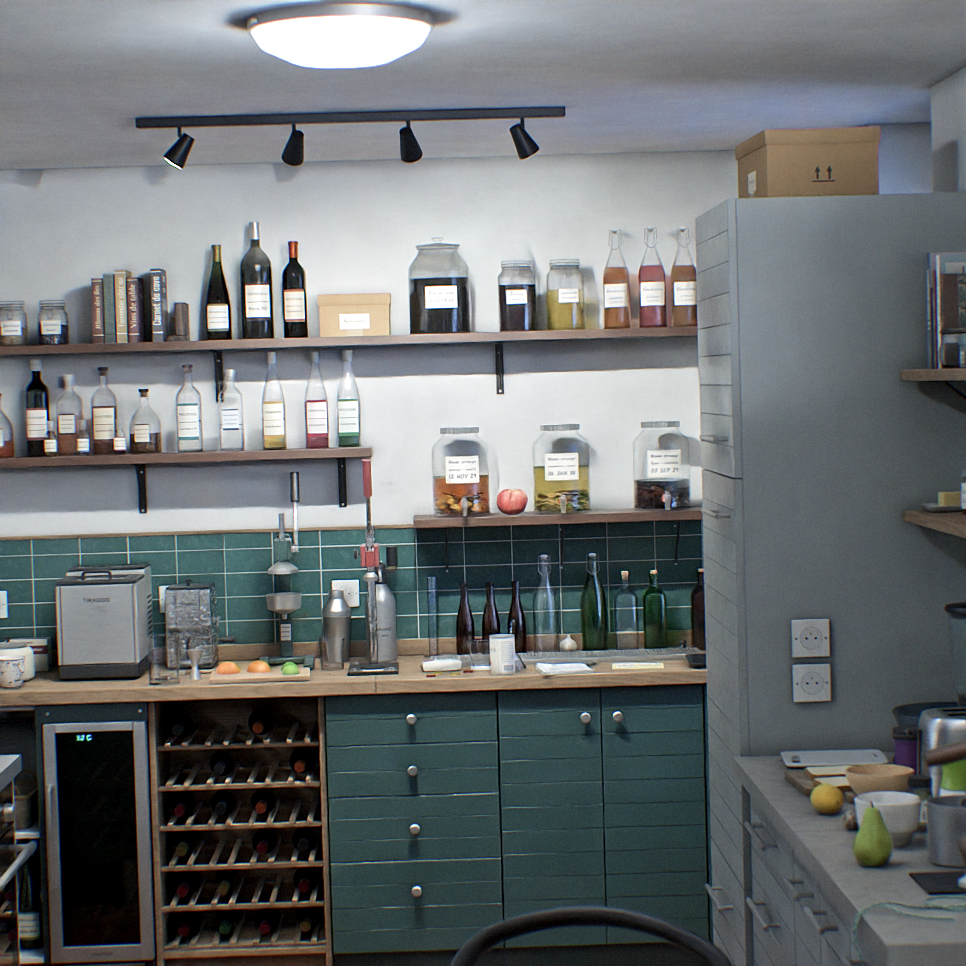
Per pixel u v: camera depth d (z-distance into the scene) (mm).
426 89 5411
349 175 7086
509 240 7106
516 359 7121
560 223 7107
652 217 7113
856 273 5034
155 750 6594
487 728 6591
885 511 5057
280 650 6988
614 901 6621
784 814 4388
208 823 6612
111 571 6916
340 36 4196
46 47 4579
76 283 7080
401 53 4335
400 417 7120
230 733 6747
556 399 7129
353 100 5579
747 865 5084
